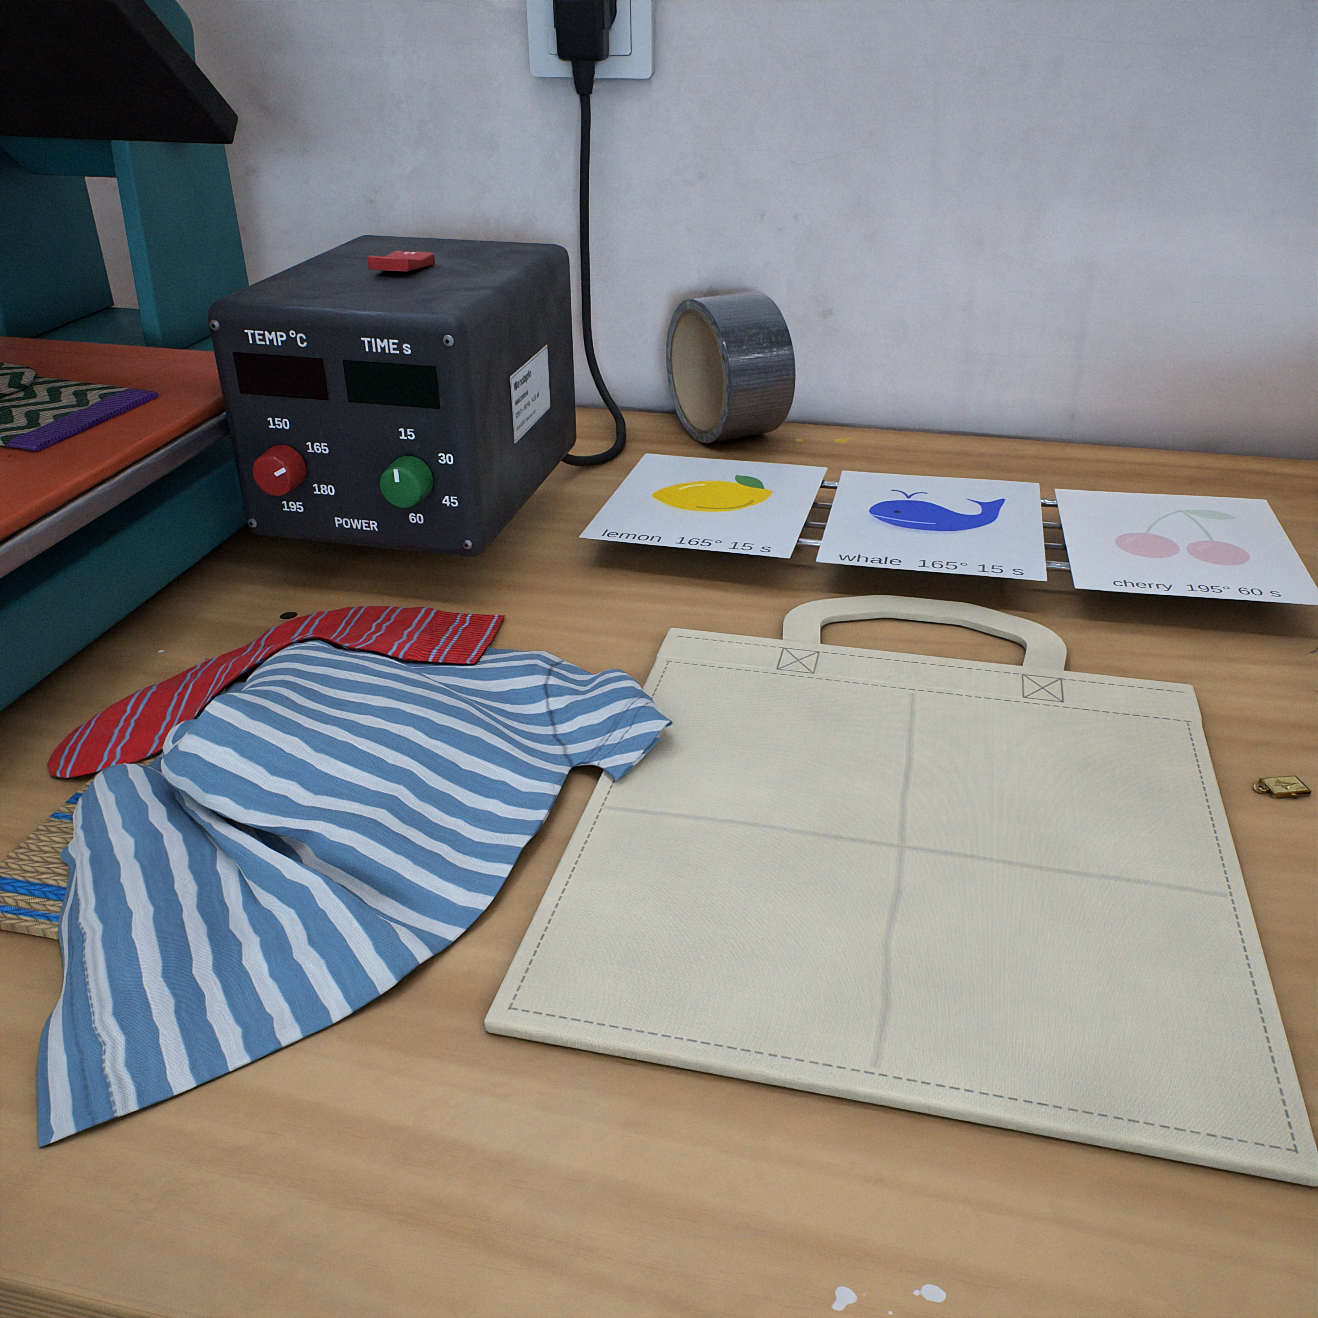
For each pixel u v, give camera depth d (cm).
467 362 55.5
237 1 83.1
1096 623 60.8
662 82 79.4
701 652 57.1
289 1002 38.6
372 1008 38.8
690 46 78.0
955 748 50.3
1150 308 79.3
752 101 78.7
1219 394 80.9
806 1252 31.5
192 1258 31.4
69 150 72.8
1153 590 59.4
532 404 64.6
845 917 41.5
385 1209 32.6
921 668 55.8
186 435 58.1
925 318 82.9
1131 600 63.0
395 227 88.3
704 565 66.7
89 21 51.2
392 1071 36.6
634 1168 33.7
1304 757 50.7
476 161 84.7
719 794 47.6
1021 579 65.1
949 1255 31.4
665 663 56.4
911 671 55.6
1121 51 72.8
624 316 87.6
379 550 68.6
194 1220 32.4
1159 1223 32.2
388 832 43.0
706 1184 33.2
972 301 81.6
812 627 59.6
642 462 74.6
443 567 66.6
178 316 75.7
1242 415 81.3
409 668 52.2
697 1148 34.2
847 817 46.3
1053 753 49.9
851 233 81.3
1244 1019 37.5
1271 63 71.4
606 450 82.2
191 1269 31.2
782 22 76.1
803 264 83.0
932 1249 31.6
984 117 76.1
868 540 64.6
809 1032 37.1
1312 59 70.8
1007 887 42.8
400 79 83.1
